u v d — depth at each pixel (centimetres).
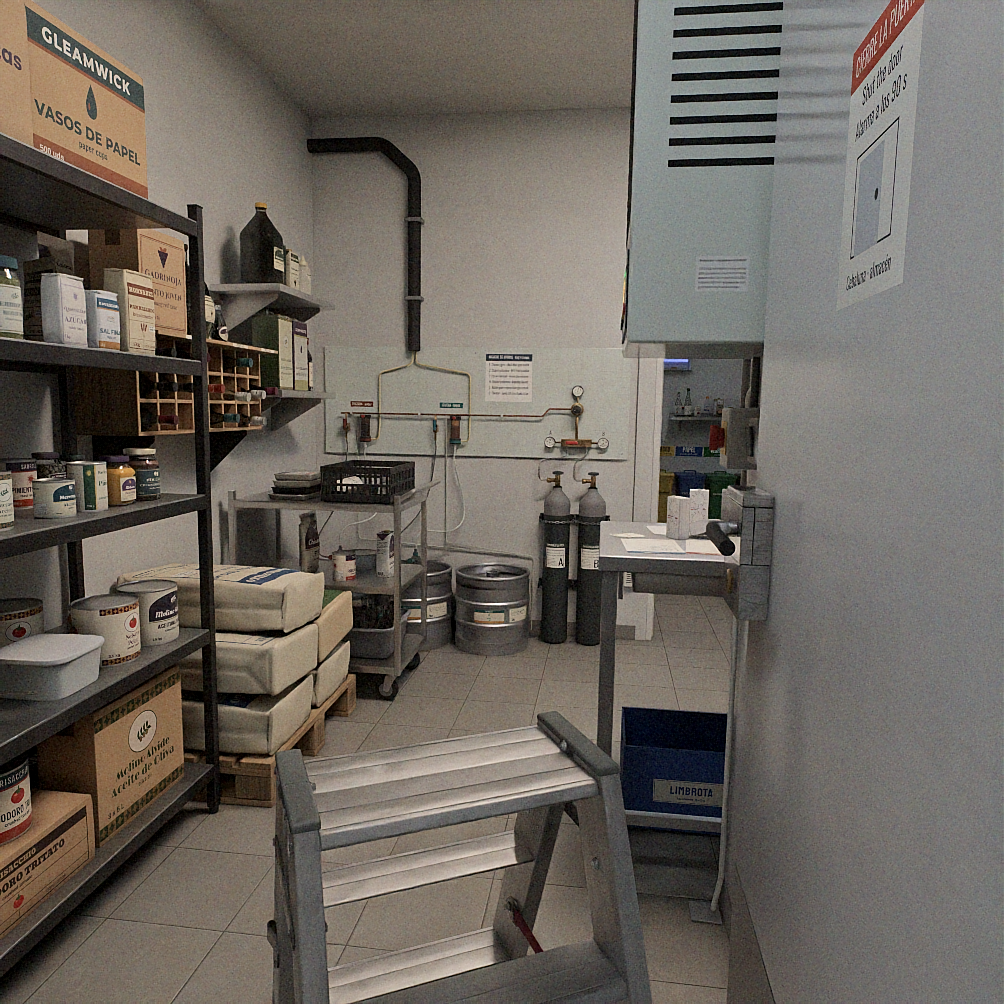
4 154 142.1
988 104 53.4
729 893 182.2
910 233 66.6
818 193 97.0
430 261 401.7
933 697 59.0
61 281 168.7
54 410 221.6
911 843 62.2
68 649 172.5
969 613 53.7
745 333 131.9
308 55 329.3
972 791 52.4
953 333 57.6
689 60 127.9
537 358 398.3
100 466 180.1
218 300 283.4
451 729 292.6
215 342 252.2
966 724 53.6
